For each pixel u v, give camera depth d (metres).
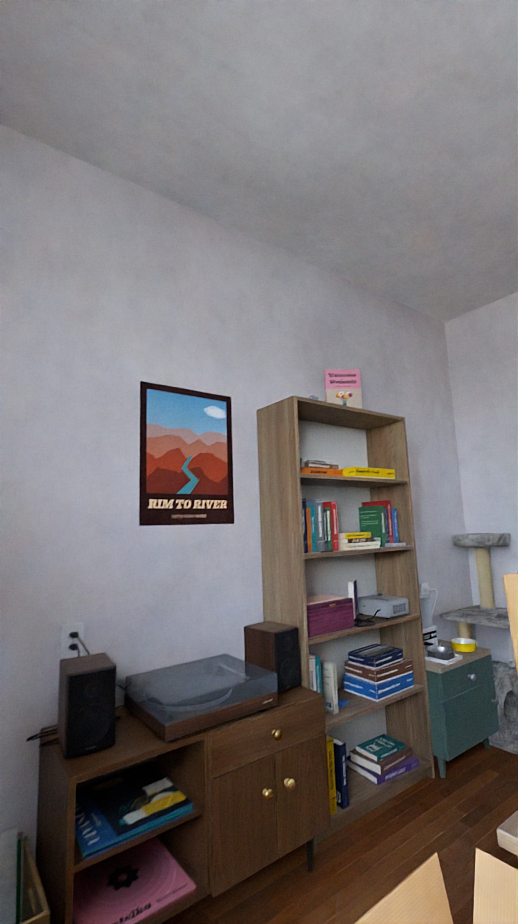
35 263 1.653
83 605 1.587
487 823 1.804
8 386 1.541
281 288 2.401
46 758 1.349
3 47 1.389
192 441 1.942
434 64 1.484
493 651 2.957
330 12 1.324
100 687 1.293
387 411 2.810
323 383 2.494
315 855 1.660
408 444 2.895
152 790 1.422
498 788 2.038
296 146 1.785
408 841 1.717
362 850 1.677
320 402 2.033
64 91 1.533
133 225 1.919
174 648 1.765
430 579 2.833
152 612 1.732
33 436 1.566
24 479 1.531
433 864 0.638
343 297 2.707
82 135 1.704
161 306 1.946
